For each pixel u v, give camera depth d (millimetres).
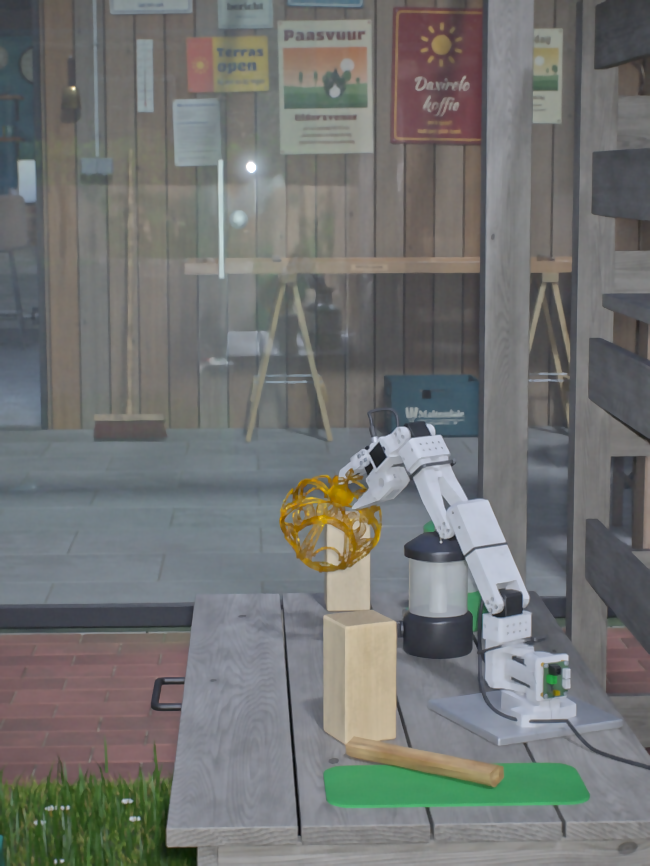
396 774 1983
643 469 4747
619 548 2803
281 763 2030
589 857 1867
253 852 1852
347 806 1887
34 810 3372
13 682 4263
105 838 3081
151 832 3268
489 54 3172
